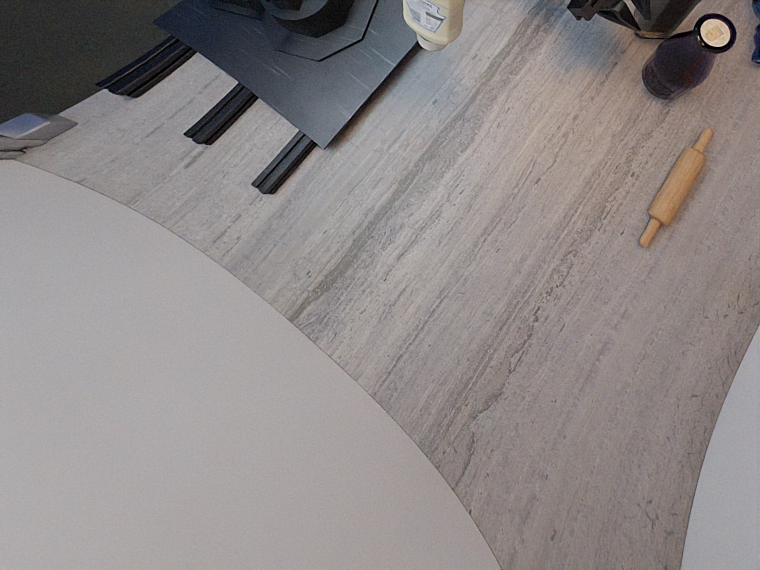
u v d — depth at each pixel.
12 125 0.772
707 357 0.720
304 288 0.736
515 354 0.716
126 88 0.785
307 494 0.545
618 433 0.694
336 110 0.772
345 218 0.763
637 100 0.822
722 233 0.766
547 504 0.676
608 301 0.737
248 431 0.554
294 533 0.520
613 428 0.695
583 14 0.600
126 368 0.553
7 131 0.770
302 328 0.722
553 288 0.741
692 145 0.803
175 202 0.768
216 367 0.591
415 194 0.775
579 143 0.801
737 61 0.844
